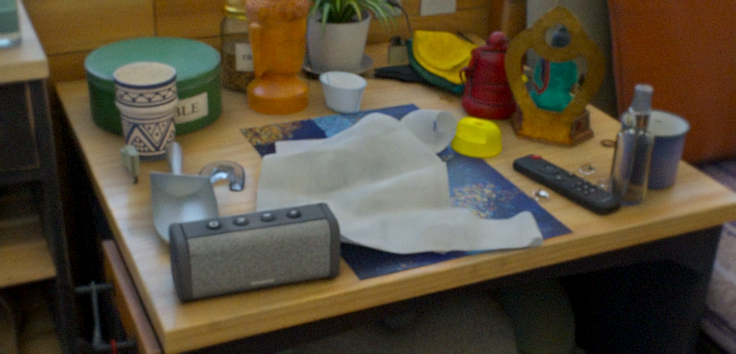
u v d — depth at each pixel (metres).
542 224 1.149
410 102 1.474
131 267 1.066
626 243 1.166
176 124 1.328
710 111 1.559
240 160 1.277
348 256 1.070
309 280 1.027
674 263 1.340
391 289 1.038
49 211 1.256
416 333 1.449
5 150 1.195
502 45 1.383
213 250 0.956
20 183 1.504
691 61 1.529
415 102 1.474
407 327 1.461
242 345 1.013
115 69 1.325
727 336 1.320
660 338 1.395
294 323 1.001
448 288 1.074
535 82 1.355
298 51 1.384
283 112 1.413
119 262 1.128
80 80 1.508
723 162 1.643
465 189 1.222
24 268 1.291
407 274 1.044
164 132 1.251
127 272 1.110
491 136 1.305
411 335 1.444
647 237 1.177
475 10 1.771
